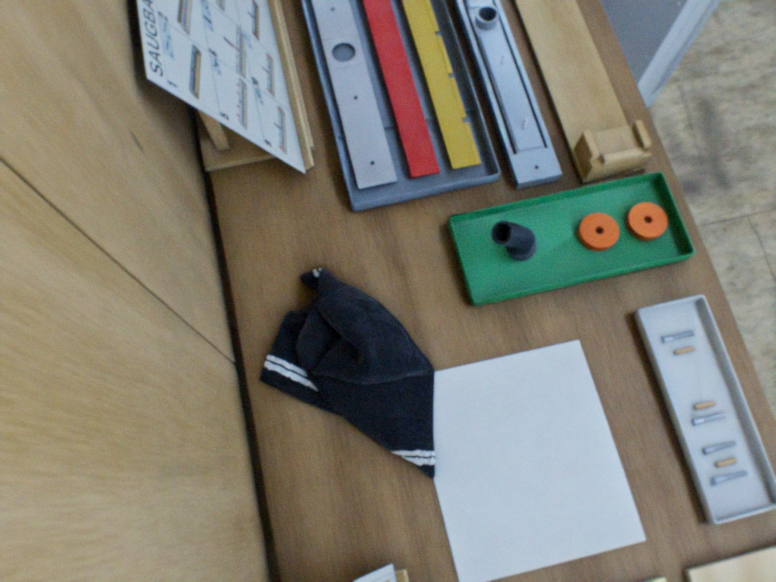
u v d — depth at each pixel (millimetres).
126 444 438
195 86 754
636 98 1000
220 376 782
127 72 665
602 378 866
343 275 913
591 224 915
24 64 406
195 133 1004
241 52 890
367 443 841
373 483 825
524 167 939
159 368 549
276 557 879
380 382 833
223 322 878
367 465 832
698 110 1977
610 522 807
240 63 876
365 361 814
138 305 532
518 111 963
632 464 831
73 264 417
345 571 794
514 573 789
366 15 1034
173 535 489
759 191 1892
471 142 960
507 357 872
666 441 840
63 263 402
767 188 1895
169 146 792
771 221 1862
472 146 958
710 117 1970
